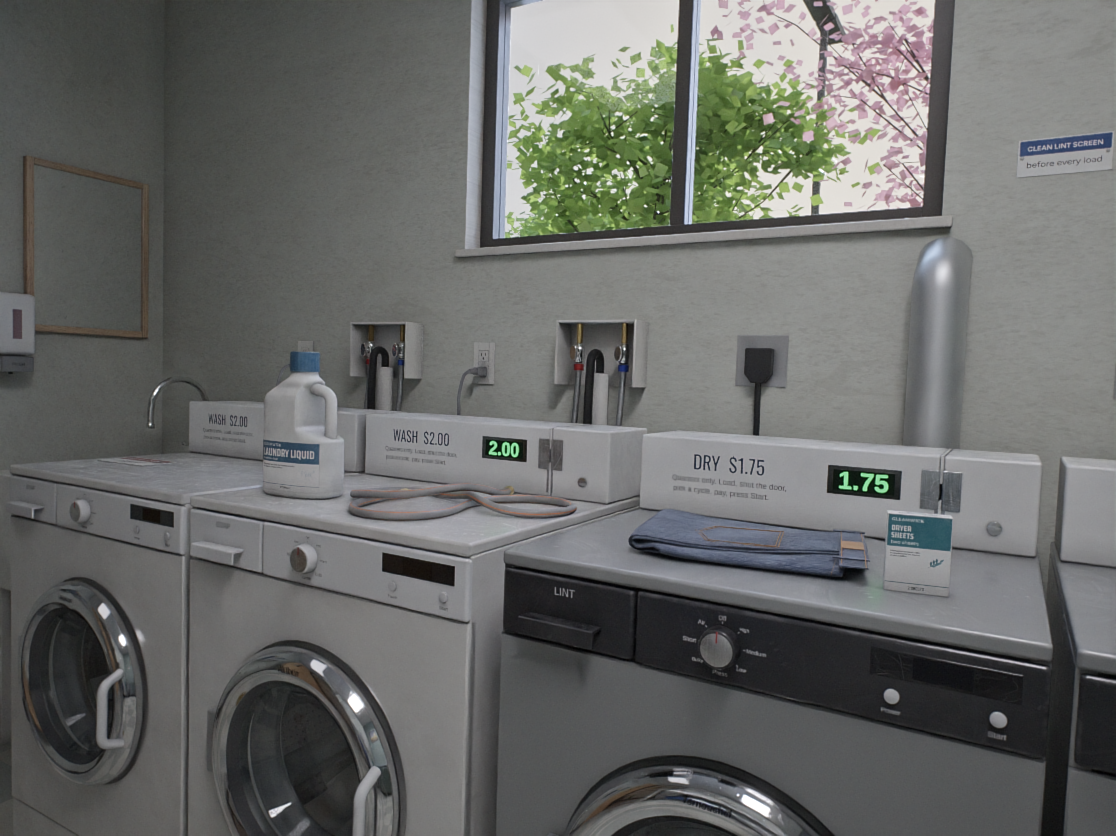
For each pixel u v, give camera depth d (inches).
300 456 59.80
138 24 107.58
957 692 33.04
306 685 51.20
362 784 47.24
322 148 95.48
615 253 75.60
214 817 59.63
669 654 39.75
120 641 63.43
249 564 56.37
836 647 35.53
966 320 57.91
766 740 37.48
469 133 84.44
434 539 47.60
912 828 34.26
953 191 60.56
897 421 63.13
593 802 40.79
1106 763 30.44
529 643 44.31
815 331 66.21
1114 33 55.10
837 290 65.19
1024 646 31.80
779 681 36.91
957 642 33.05
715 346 70.75
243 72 102.47
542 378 80.29
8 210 95.14
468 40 83.76
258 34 100.76
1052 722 41.08
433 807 48.35
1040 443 58.14
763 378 67.22
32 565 72.46
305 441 59.64
